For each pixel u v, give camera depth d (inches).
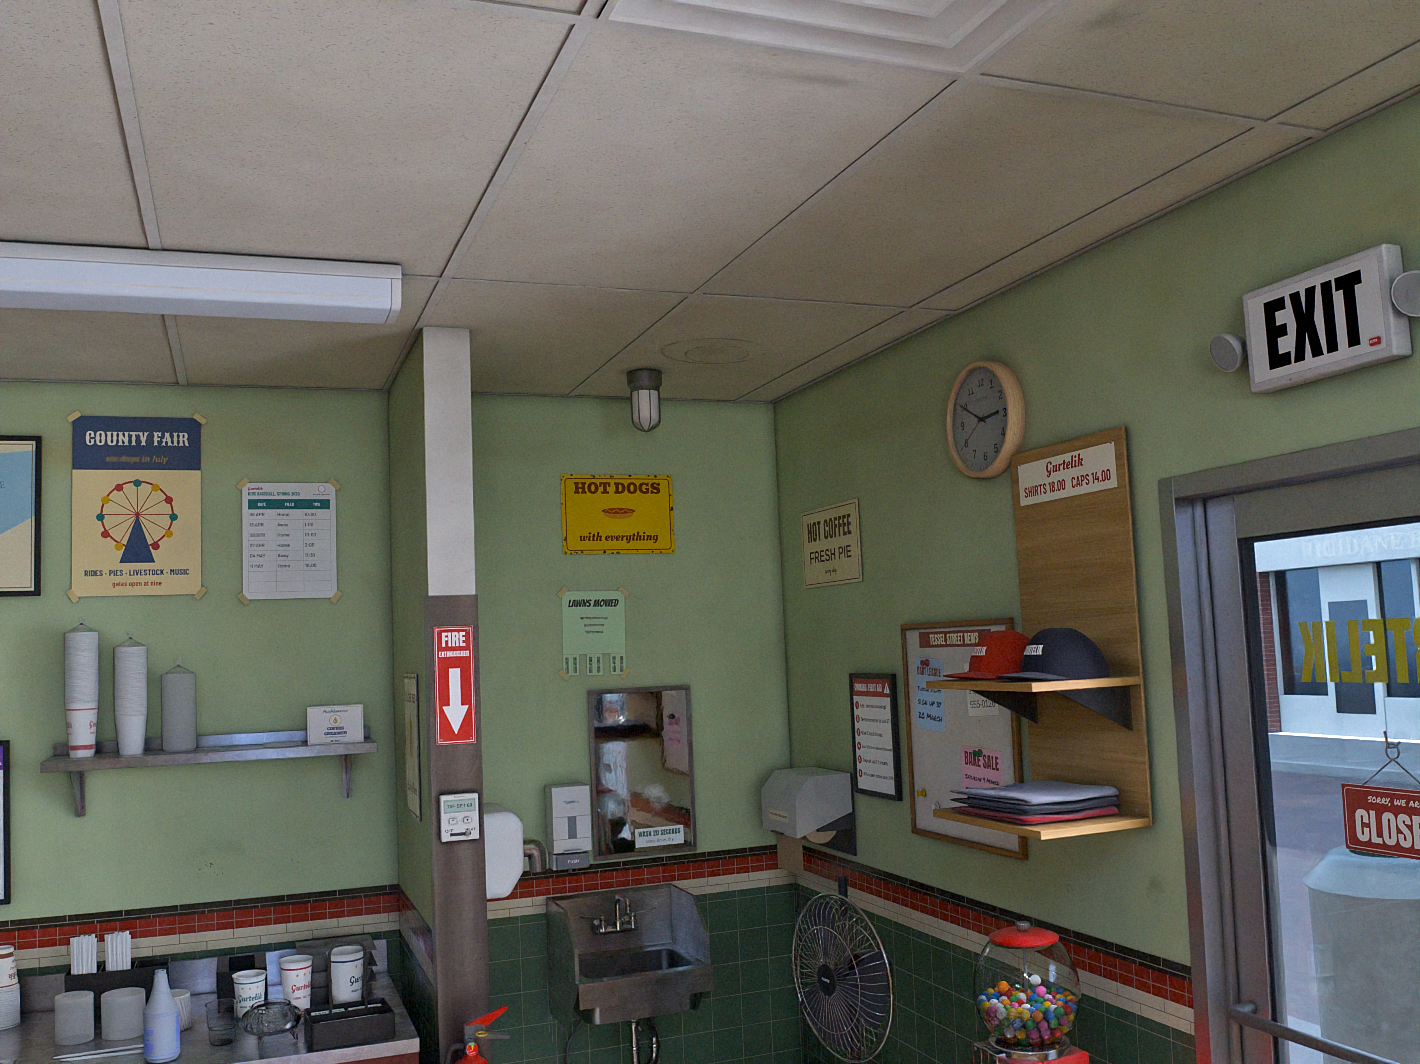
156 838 140.51
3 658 136.71
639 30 66.58
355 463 153.02
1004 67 73.10
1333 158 84.24
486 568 157.57
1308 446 86.73
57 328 119.69
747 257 107.41
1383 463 82.14
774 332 134.72
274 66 68.80
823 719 160.22
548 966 154.89
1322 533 89.15
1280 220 88.82
